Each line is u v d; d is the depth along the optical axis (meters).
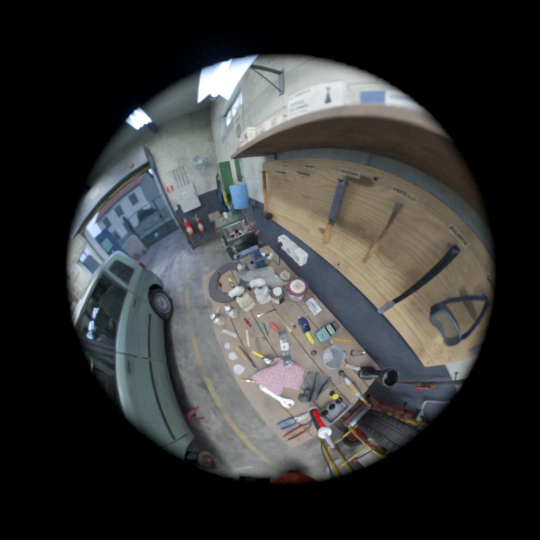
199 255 2.315
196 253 2.372
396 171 0.113
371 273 0.300
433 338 0.102
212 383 0.787
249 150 0.261
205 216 2.265
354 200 0.243
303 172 0.327
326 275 0.564
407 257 0.175
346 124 0.056
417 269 0.155
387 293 0.263
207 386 0.742
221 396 0.690
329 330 0.545
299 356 0.484
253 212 1.064
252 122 0.317
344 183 0.214
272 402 0.313
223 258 2.214
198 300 1.563
